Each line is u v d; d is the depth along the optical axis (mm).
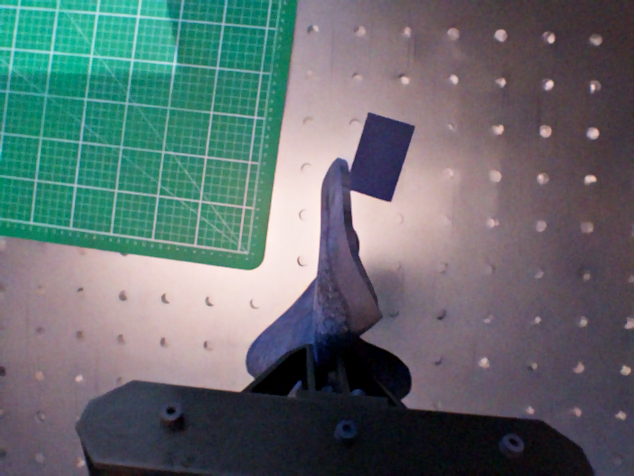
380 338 483
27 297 509
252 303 504
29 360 510
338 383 146
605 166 464
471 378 478
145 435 88
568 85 465
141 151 493
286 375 161
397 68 476
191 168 490
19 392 512
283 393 165
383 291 482
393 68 476
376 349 220
